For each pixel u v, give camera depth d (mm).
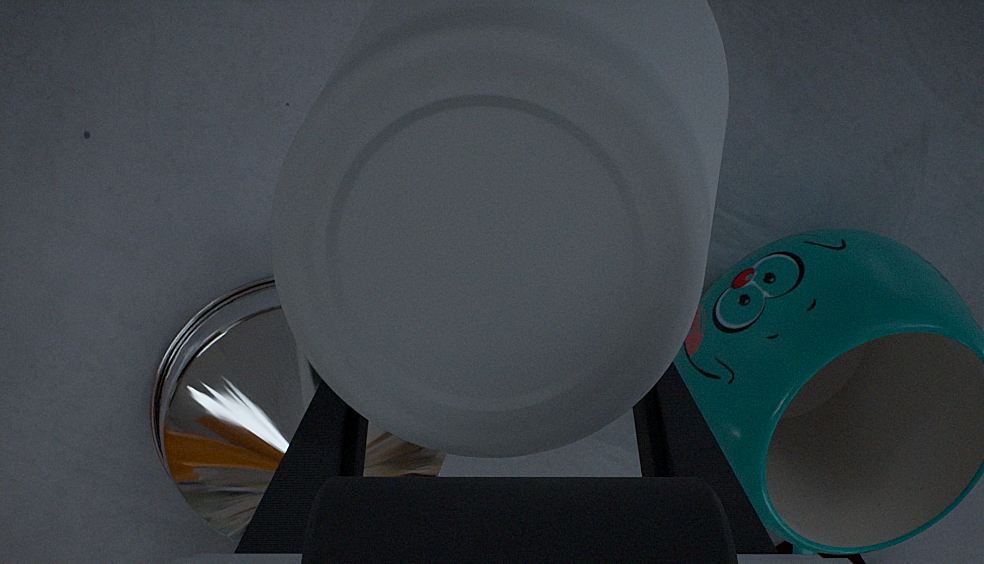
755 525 180
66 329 528
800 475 578
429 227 178
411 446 552
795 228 575
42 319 524
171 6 474
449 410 187
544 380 185
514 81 168
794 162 558
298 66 494
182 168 505
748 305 513
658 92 178
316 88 500
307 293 182
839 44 535
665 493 124
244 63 489
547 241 177
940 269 602
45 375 537
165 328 537
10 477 557
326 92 173
